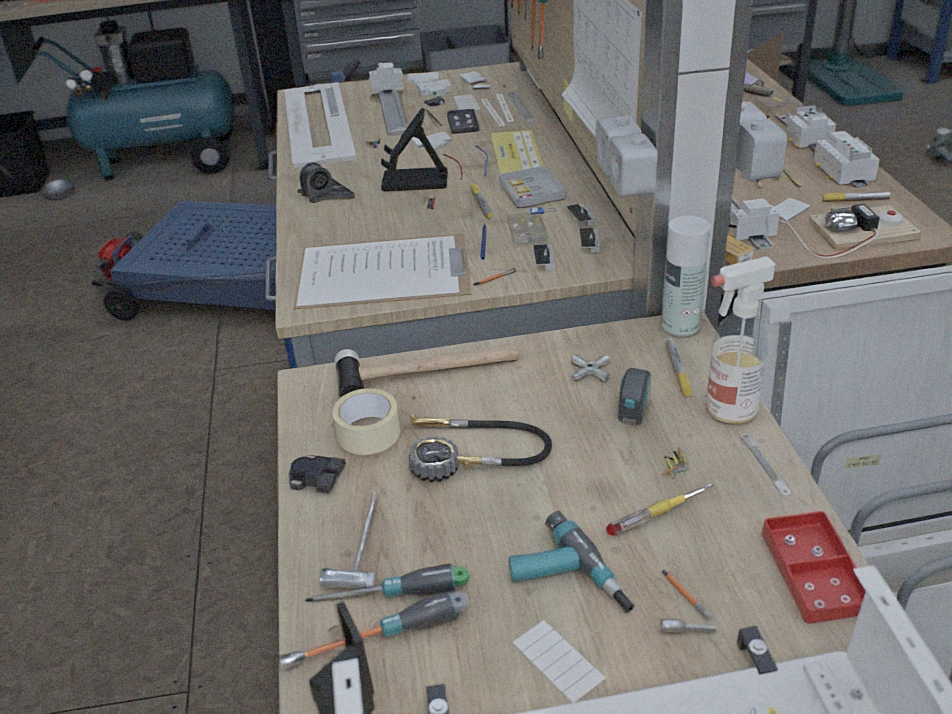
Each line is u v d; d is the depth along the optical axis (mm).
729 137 1489
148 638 2207
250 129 4681
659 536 1244
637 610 1150
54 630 2239
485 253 1825
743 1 1362
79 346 3217
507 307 1749
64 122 4428
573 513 1287
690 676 1070
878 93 4492
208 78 4163
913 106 4457
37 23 3755
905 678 925
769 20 4095
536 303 1754
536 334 1632
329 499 1337
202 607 2274
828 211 1944
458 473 1364
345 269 1801
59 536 2492
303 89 2578
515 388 1515
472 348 1610
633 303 1735
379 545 1261
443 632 1141
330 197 2047
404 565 1230
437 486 1345
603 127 1524
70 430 2851
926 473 1742
